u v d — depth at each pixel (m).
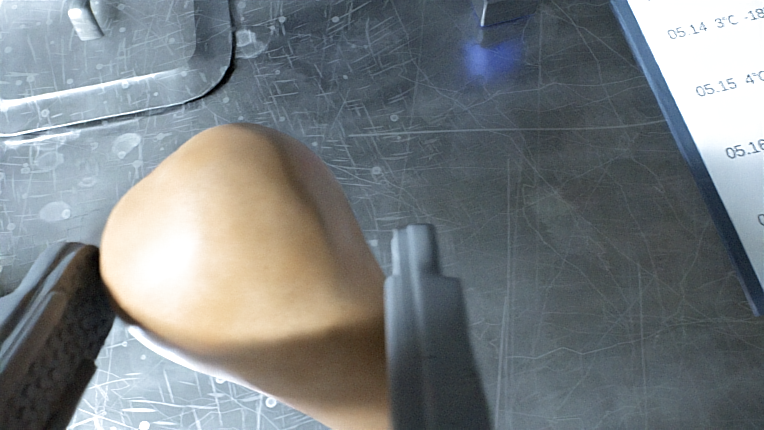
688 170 0.302
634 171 0.303
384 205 0.304
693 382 0.269
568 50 0.328
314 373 0.143
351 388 0.145
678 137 0.305
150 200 0.136
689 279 0.284
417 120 0.319
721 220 0.289
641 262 0.288
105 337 0.157
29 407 0.122
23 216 0.313
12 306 0.127
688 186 0.299
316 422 0.272
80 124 0.330
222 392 0.278
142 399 0.279
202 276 0.129
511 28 0.335
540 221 0.297
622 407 0.267
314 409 0.149
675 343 0.275
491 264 0.291
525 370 0.274
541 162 0.307
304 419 0.272
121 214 0.140
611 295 0.283
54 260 0.141
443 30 0.337
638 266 0.287
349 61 0.333
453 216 0.300
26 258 0.305
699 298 0.281
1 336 0.120
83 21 0.328
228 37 0.337
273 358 0.139
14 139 0.329
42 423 0.126
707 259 0.286
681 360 0.272
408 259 0.135
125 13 0.343
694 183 0.299
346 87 0.328
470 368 0.106
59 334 0.135
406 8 0.343
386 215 0.303
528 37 0.332
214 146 0.140
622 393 0.269
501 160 0.309
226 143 0.141
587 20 0.334
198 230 0.129
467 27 0.337
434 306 0.120
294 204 0.138
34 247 0.307
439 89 0.325
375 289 0.153
